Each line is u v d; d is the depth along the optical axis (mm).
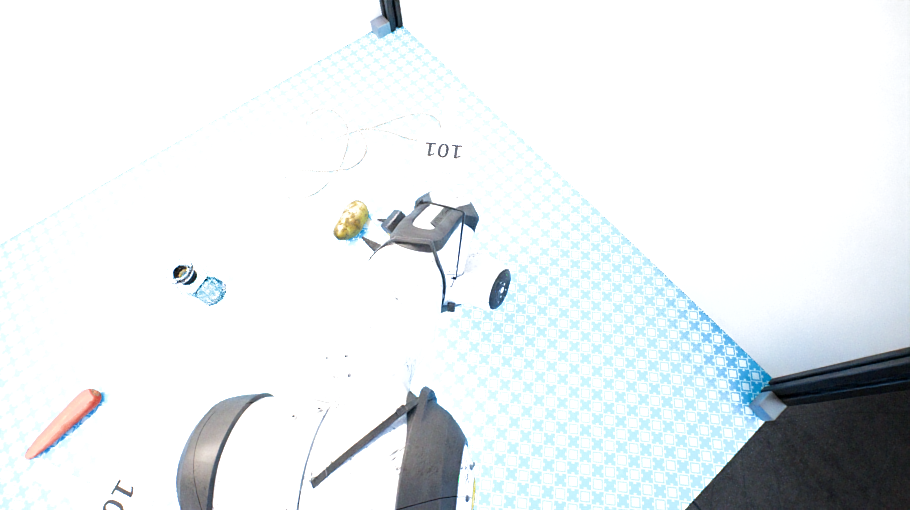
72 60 861
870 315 635
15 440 862
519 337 934
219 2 960
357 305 371
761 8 515
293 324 949
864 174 531
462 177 1081
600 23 717
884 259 571
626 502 813
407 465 306
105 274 997
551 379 900
